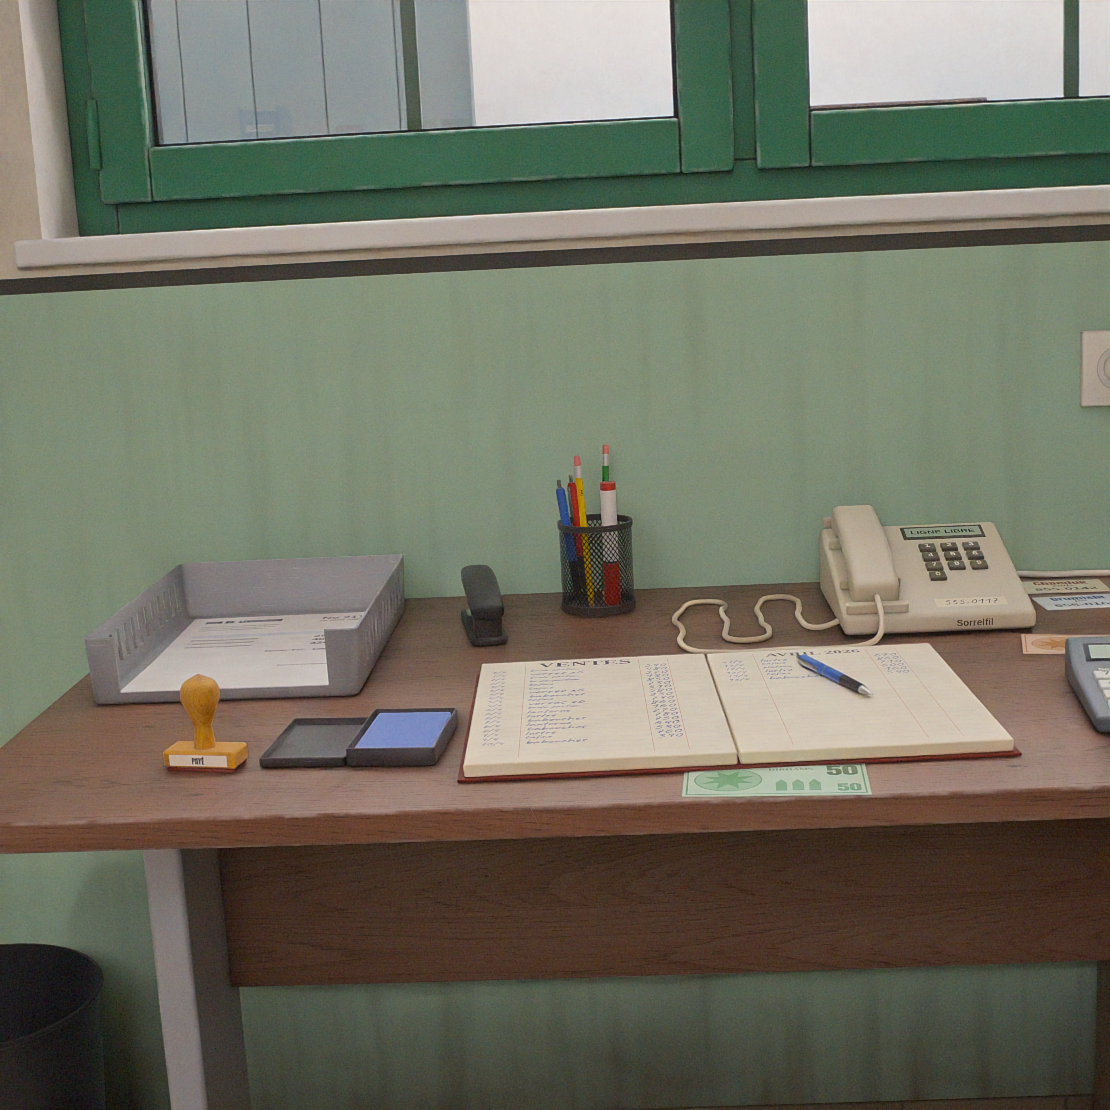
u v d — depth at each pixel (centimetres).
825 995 200.0
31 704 196.6
